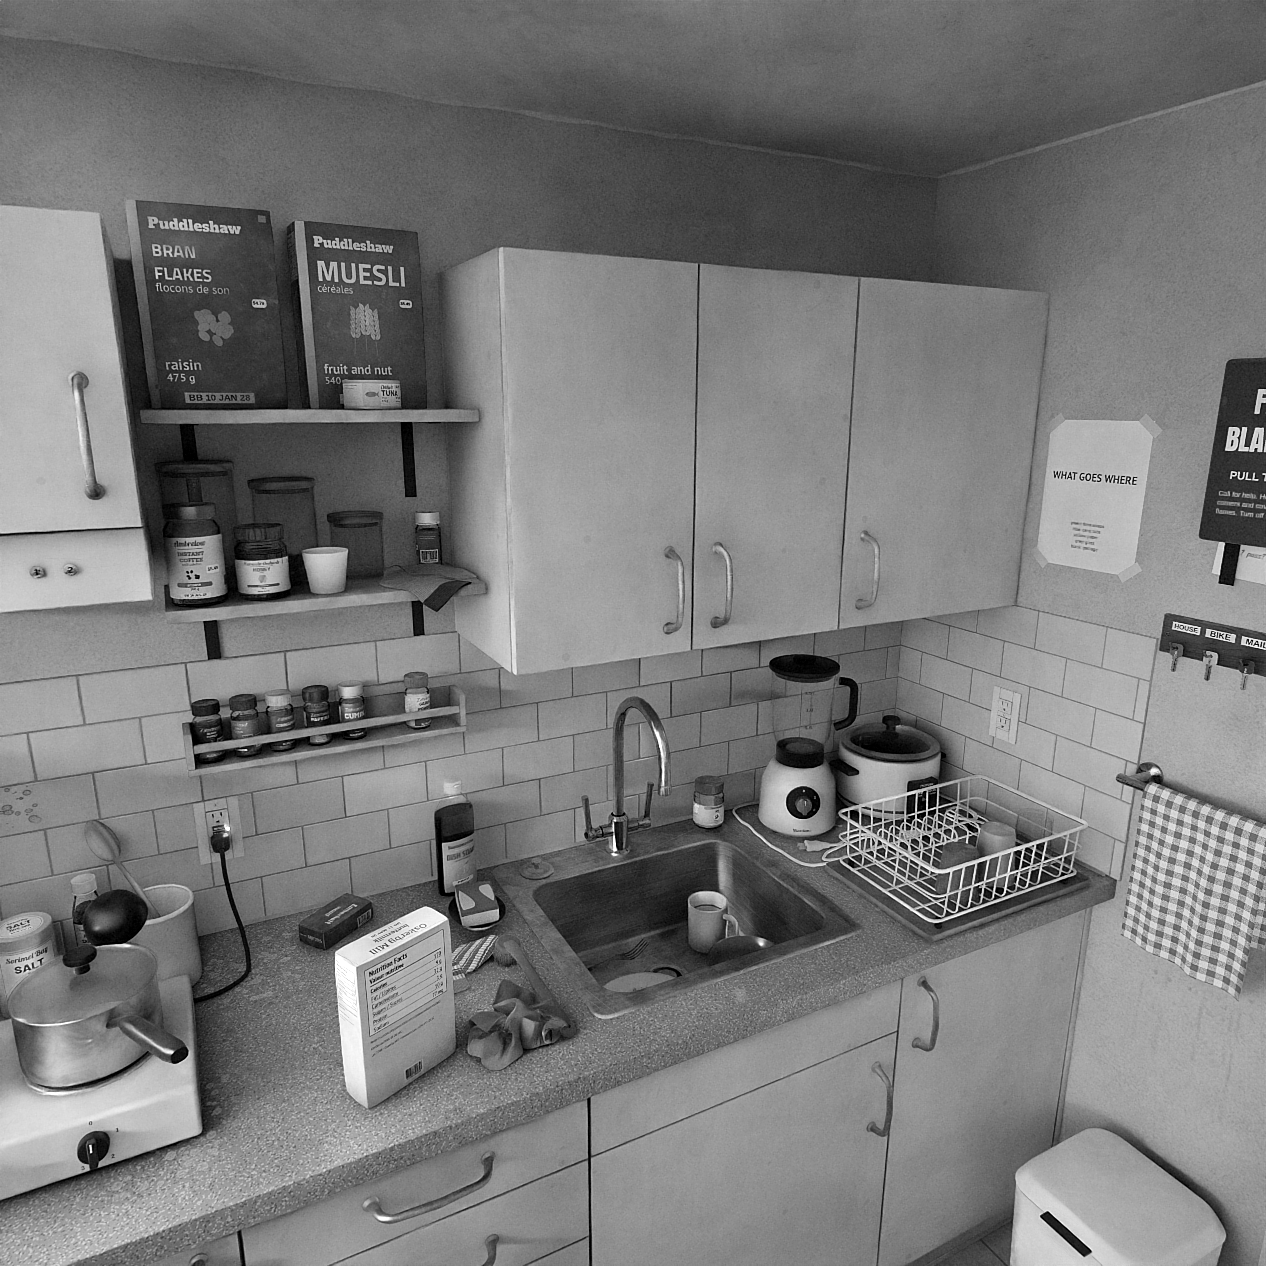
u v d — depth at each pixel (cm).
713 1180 145.9
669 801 196.6
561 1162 130.1
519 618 136.2
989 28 117.9
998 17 114.6
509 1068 124.6
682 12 113.2
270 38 121.5
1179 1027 166.3
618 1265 140.2
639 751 190.2
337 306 136.2
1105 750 172.7
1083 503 171.5
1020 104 147.7
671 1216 143.3
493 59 128.8
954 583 177.8
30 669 135.8
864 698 217.0
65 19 115.6
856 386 155.8
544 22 116.3
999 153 176.6
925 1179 173.7
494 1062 124.6
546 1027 129.5
